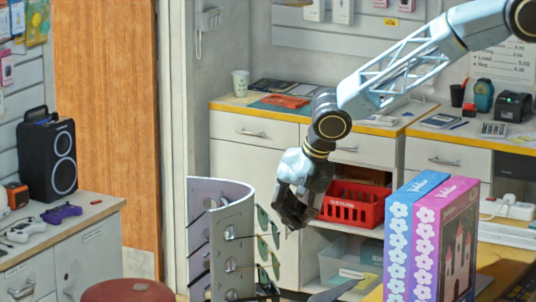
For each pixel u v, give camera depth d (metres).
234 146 5.940
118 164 6.071
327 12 6.047
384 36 5.940
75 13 5.950
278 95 5.968
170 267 6.153
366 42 5.993
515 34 2.503
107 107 6.010
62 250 4.609
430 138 5.451
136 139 5.982
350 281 3.191
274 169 5.869
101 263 4.831
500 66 5.723
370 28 5.963
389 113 5.766
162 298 4.545
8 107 4.795
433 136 5.442
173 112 5.900
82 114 6.090
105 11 5.868
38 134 4.738
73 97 6.088
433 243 3.202
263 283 6.071
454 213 3.251
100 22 5.897
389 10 5.892
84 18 5.934
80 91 6.059
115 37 5.881
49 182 4.783
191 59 5.833
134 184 6.059
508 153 5.302
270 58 6.286
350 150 5.604
